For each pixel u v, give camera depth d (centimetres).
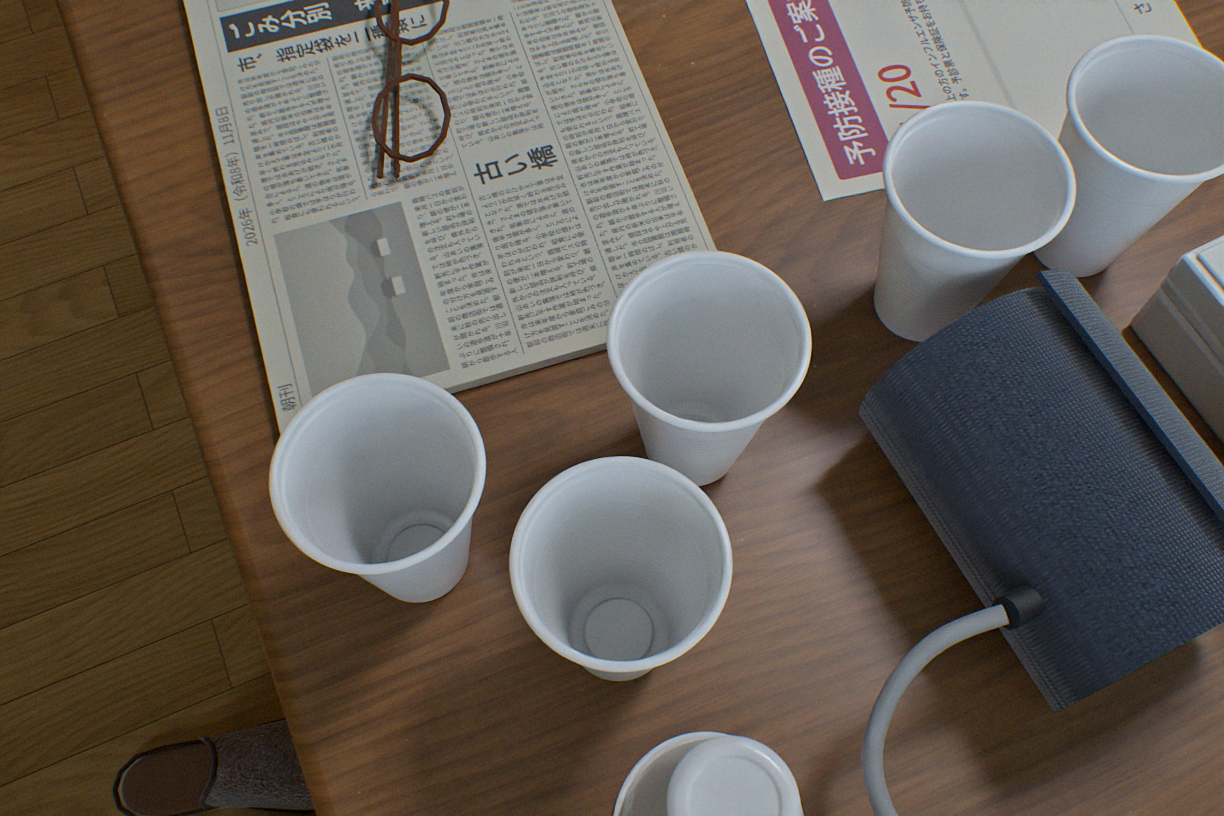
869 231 52.7
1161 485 38.6
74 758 110.8
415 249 51.5
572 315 50.1
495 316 50.1
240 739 106.2
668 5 58.3
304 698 44.0
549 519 38.4
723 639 44.9
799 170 54.1
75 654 114.9
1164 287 47.2
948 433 41.0
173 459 123.6
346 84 55.4
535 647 44.8
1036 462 39.2
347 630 45.1
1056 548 38.6
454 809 42.3
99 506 121.4
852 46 57.1
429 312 50.2
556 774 42.8
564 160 53.5
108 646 115.3
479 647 44.8
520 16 57.1
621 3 58.4
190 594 117.5
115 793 108.0
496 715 43.7
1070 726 43.5
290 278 50.9
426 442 42.0
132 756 110.8
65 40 147.6
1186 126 46.8
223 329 50.6
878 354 50.1
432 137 54.1
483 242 51.7
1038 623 39.3
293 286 50.7
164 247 52.4
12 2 150.3
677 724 43.6
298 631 45.1
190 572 118.4
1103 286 51.5
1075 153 44.8
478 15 57.2
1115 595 37.5
